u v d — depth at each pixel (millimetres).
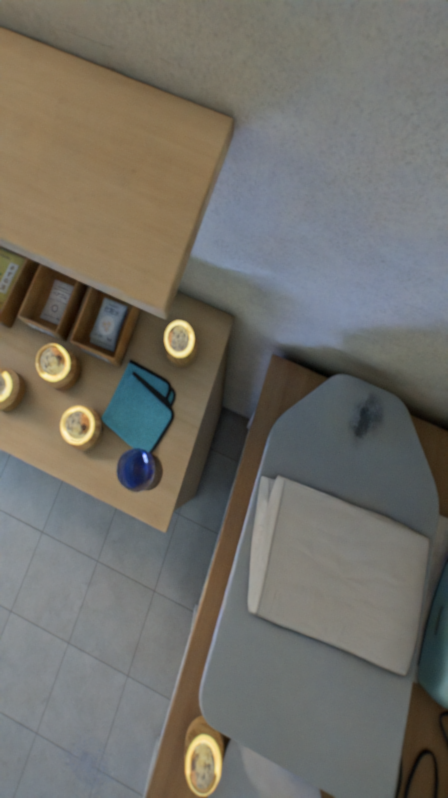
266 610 561
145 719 1346
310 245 461
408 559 575
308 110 315
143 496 655
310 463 624
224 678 551
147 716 1349
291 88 305
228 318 734
